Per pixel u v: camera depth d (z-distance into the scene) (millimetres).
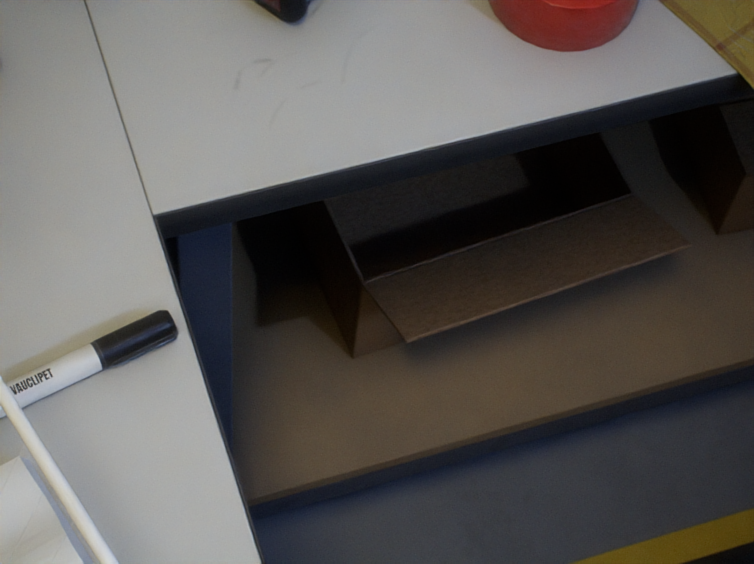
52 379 1006
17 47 1137
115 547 975
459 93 1142
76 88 1125
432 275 1696
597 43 1163
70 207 1081
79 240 1070
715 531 1973
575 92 1149
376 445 1792
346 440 1792
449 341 1856
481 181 1951
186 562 973
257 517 1802
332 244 1764
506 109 1139
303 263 1891
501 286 1664
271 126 1120
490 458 2001
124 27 1151
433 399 1822
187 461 1003
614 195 1816
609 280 1906
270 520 1946
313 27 1161
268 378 1821
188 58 1142
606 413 1871
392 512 1961
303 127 1121
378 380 1828
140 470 998
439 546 1944
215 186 1095
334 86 1139
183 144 1109
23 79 1125
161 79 1132
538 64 1158
